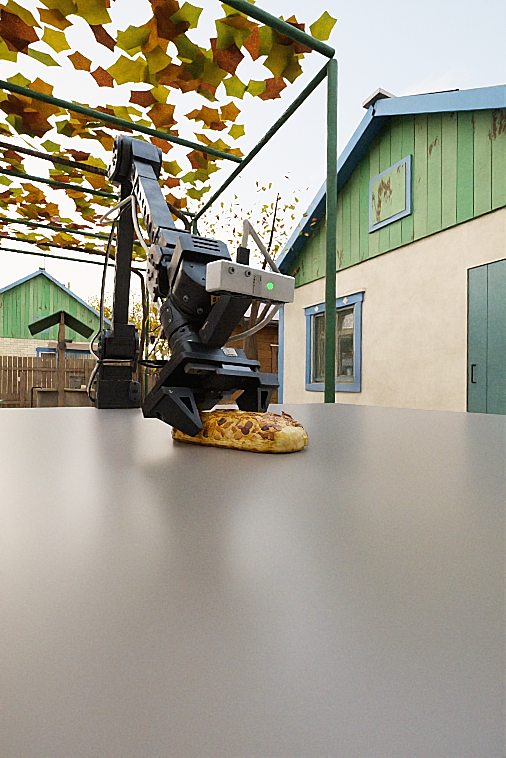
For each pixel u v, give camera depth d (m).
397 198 4.214
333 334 1.571
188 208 5.431
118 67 1.730
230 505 0.187
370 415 0.774
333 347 1.571
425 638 0.090
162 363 0.406
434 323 3.862
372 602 0.104
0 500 0.191
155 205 0.581
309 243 5.723
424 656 0.084
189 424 0.359
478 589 0.112
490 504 0.193
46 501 0.190
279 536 0.149
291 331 6.176
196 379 0.408
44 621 0.094
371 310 4.629
